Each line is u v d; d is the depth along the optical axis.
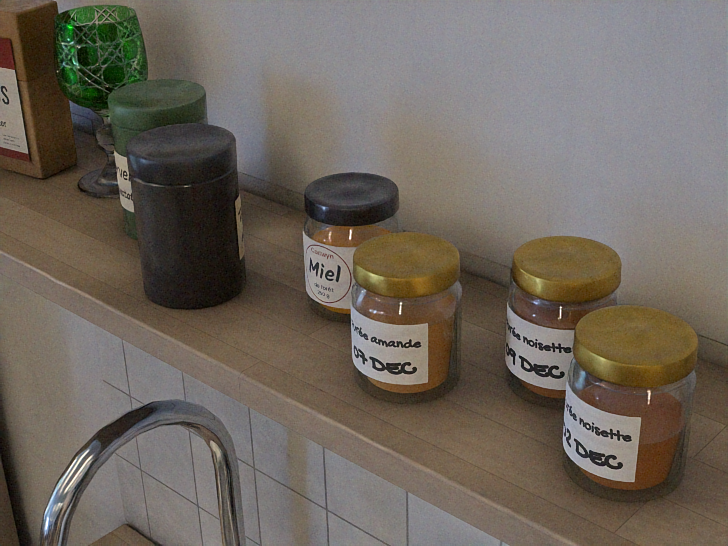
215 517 1.236
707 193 0.691
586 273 0.649
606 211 0.747
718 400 0.683
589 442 0.592
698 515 0.590
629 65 0.696
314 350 0.746
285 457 1.102
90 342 1.289
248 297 0.812
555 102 0.743
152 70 1.027
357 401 0.692
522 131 0.770
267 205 0.952
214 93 0.978
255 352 0.745
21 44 0.955
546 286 0.644
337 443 0.678
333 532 1.093
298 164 0.937
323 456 1.059
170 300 0.796
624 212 0.737
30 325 1.377
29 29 0.958
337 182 0.775
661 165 0.706
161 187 0.756
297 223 0.920
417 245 0.686
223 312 0.793
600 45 0.705
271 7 0.892
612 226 0.748
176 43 0.989
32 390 1.440
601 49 0.705
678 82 0.678
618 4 0.686
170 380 1.196
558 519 0.591
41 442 1.479
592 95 0.722
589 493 0.609
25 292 1.355
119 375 1.267
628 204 0.733
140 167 0.756
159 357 0.781
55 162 1.021
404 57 0.818
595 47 0.708
